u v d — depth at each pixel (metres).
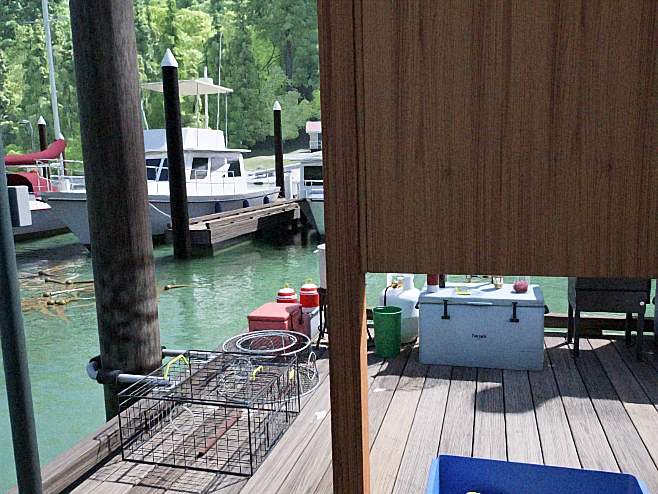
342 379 1.373
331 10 1.249
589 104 1.149
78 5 2.835
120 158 2.952
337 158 1.295
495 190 1.223
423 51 1.220
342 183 1.301
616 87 1.132
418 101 1.238
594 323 4.001
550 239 1.208
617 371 3.346
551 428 2.664
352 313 1.341
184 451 2.401
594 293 3.497
